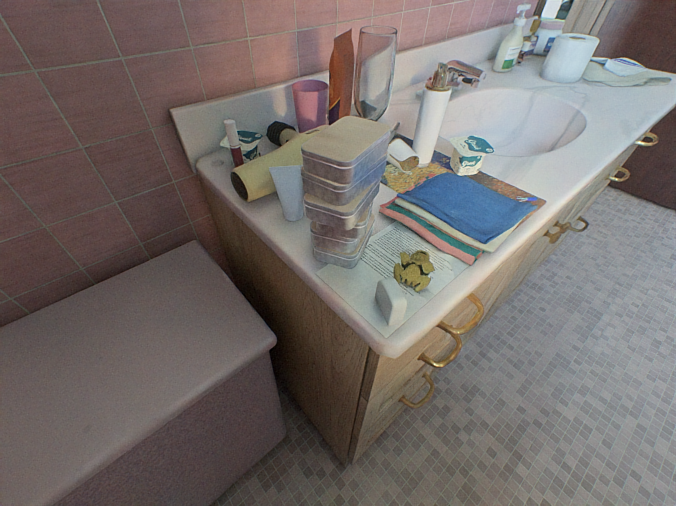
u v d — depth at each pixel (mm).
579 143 676
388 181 563
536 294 1393
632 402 1082
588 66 1010
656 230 1703
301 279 474
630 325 1292
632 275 1479
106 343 514
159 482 589
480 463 950
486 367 1157
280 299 618
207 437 614
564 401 1079
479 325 1093
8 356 498
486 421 1030
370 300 383
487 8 988
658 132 1712
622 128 727
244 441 760
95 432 425
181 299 575
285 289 561
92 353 502
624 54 1675
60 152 494
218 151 635
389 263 426
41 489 383
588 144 673
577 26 1791
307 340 607
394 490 901
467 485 913
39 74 435
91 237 592
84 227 575
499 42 1097
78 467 398
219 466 745
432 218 465
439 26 891
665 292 1412
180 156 616
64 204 536
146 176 595
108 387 465
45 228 537
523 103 917
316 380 703
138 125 541
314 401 829
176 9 490
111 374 479
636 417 1050
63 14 419
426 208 471
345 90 555
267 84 651
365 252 440
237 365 494
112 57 473
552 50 925
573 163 618
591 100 845
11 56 411
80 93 472
